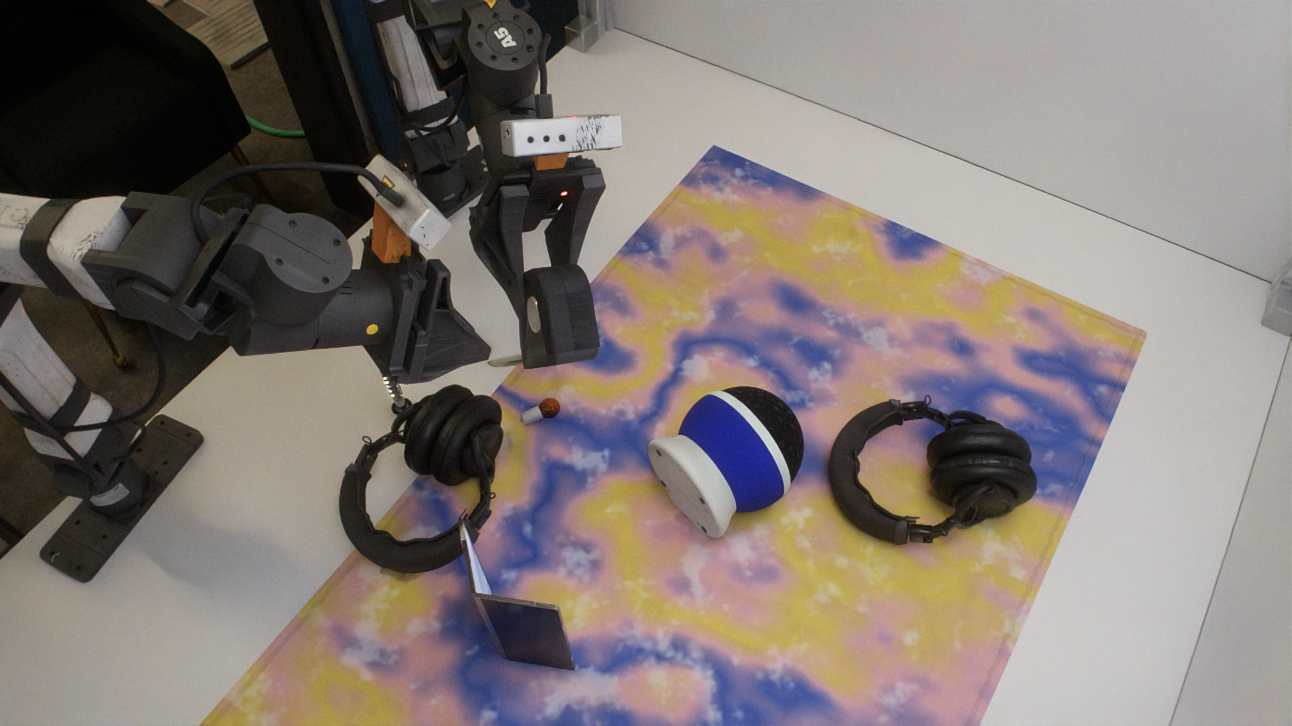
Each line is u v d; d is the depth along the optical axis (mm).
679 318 1159
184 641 933
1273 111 1023
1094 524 984
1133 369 1099
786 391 1092
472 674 908
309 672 912
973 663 901
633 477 1031
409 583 965
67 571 969
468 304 1182
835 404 1080
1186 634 911
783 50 1358
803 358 1119
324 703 894
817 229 1241
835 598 944
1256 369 1094
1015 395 1081
